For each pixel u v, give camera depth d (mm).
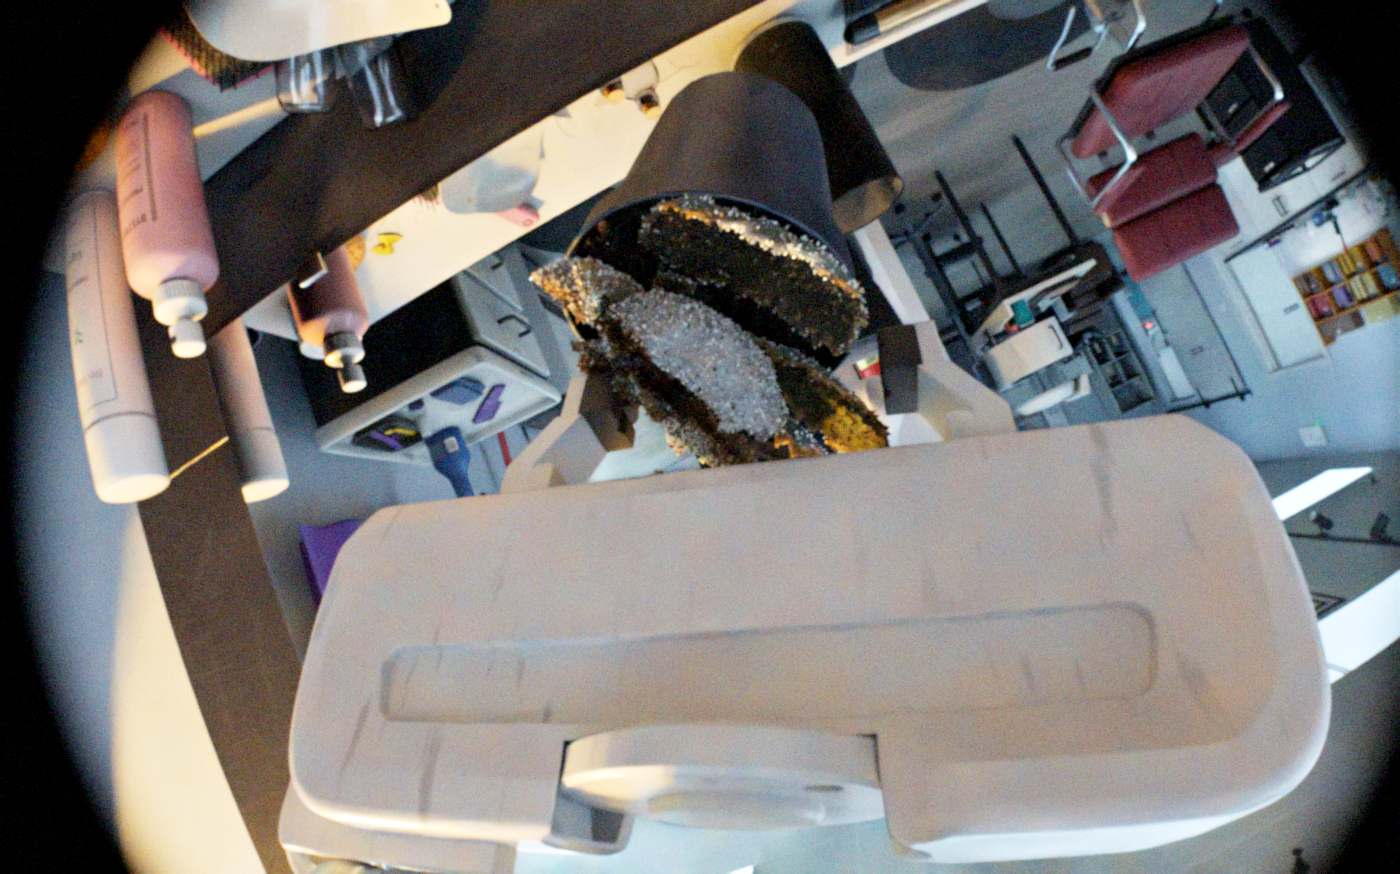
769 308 174
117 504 501
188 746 478
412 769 109
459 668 123
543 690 116
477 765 107
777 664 108
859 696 102
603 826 127
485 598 129
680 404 186
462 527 142
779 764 86
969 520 113
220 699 439
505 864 113
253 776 432
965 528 112
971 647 102
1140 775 75
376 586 138
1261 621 85
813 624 109
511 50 416
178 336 347
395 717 120
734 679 109
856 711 101
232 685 437
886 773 91
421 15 357
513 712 115
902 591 108
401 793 107
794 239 115
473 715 116
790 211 141
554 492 142
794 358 156
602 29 405
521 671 119
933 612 105
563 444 166
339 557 147
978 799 77
